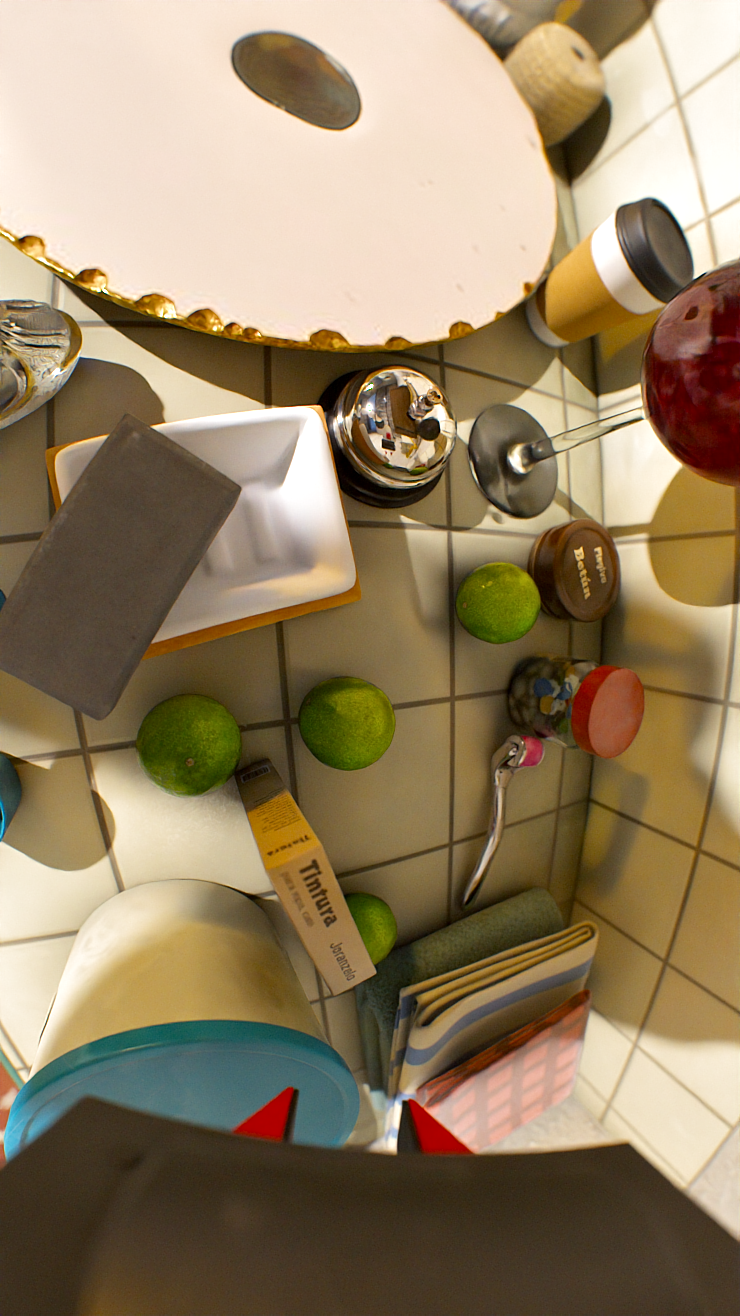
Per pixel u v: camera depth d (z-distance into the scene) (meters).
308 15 0.110
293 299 0.162
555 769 0.343
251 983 0.171
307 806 0.261
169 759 0.173
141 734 0.180
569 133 0.197
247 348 0.190
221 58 0.107
